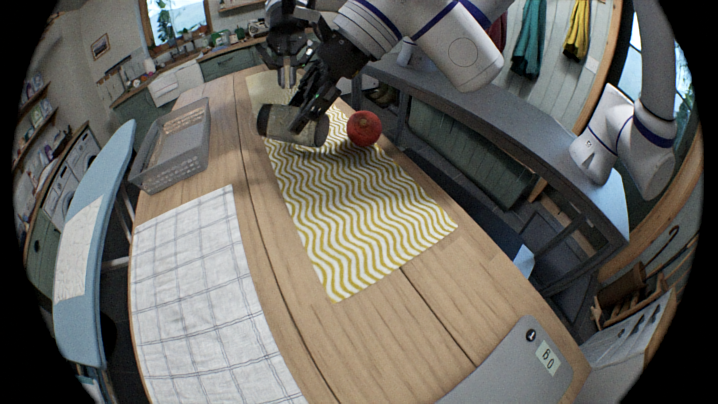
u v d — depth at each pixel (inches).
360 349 7.13
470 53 9.08
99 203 10.08
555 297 31.96
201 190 13.20
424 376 6.04
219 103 23.80
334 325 7.90
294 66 13.63
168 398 2.98
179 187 13.31
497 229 37.92
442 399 4.73
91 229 7.93
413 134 78.32
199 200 12.50
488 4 9.86
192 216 11.50
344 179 14.16
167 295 7.47
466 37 8.64
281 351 6.81
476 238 10.94
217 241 10.46
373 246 10.77
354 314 8.30
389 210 12.43
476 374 5.28
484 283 8.98
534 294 7.96
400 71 32.05
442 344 7.05
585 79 27.11
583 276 14.39
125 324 21.52
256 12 69.64
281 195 13.16
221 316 7.49
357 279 9.50
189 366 5.05
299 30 13.56
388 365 6.56
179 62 59.51
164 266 8.67
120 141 17.97
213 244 10.29
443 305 8.42
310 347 7.10
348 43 9.83
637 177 7.09
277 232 11.25
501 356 5.61
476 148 54.27
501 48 43.77
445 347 6.93
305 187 13.62
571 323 25.31
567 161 17.07
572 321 25.50
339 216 12.10
